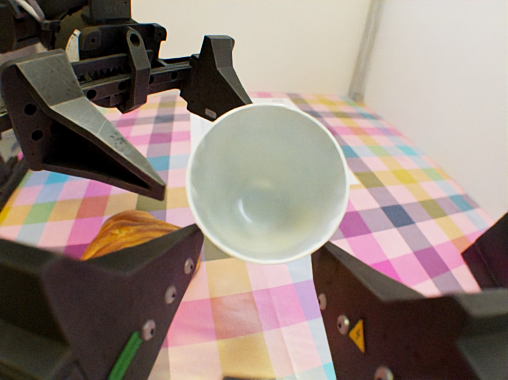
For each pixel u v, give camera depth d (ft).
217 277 0.916
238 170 0.470
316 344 0.758
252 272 0.949
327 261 0.290
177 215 1.124
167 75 0.485
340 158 0.281
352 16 2.085
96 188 1.196
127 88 0.424
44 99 0.243
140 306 0.192
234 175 0.474
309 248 0.270
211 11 1.810
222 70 0.491
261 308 0.842
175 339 0.722
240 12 1.874
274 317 0.821
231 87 0.478
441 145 1.710
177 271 0.265
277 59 2.265
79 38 0.321
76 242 0.933
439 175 1.662
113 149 0.279
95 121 0.281
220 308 0.825
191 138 1.645
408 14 1.714
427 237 1.172
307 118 0.284
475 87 1.326
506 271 0.793
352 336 0.213
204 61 0.500
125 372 0.169
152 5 1.639
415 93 1.874
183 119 1.857
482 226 1.282
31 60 0.221
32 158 0.314
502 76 1.117
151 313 0.212
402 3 1.735
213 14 1.832
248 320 0.804
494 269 0.857
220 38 0.484
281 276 0.948
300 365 0.703
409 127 2.017
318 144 0.318
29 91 0.234
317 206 0.380
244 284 0.907
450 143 1.623
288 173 0.464
